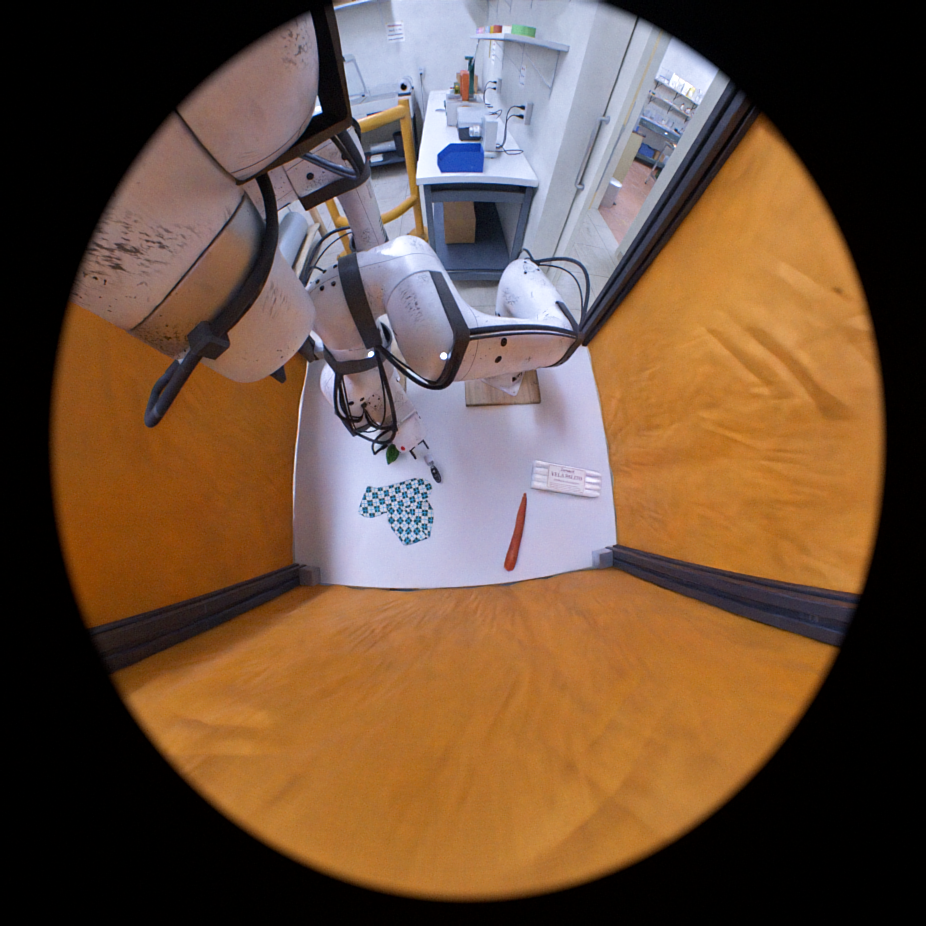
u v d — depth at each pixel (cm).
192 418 23.7
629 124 112.3
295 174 13.4
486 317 20.0
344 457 52.9
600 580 41.0
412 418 44.3
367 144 195.2
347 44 80.8
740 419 20.5
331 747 10.2
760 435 17.7
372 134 184.3
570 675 18.5
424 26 79.3
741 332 18.7
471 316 19.1
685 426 31.0
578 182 72.8
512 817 6.0
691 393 29.0
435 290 18.6
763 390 16.9
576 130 53.6
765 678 7.3
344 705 15.0
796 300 10.6
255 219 5.7
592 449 55.2
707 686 10.2
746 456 20.0
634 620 24.3
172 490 19.6
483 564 48.9
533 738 11.7
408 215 190.3
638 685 14.0
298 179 14.0
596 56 27.4
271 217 6.1
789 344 12.6
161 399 5.2
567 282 174.5
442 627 31.4
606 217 207.4
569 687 16.9
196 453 24.5
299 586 42.6
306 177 14.3
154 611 12.6
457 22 78.0
